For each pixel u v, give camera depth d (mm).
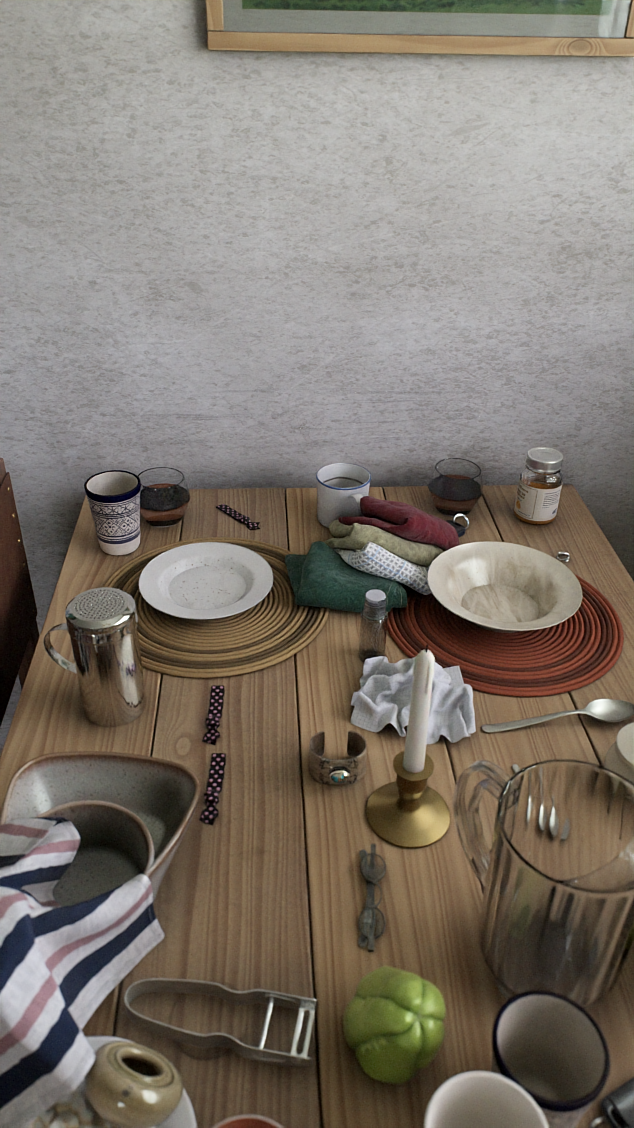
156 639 1156
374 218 1303
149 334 1382
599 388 1478
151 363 1409
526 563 1255
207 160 1246
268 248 1319
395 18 1150
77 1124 646
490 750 1007
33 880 780
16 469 1500
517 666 1124
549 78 1213
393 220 1307
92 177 1250
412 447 1520
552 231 1329
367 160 1258
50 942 710
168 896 840
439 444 1520
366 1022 671
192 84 1192
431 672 808
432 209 1301
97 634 947
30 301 1343
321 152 1249
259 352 1409
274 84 1198
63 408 1443
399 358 1428
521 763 991
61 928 711
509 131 1248
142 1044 724
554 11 1156
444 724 1026
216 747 1003
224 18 1140
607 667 1124
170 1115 638
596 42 1175
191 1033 712
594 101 1233
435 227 1316
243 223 1297
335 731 1027
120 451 1493
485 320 1401
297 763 984
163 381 1427
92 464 1503
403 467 1541
